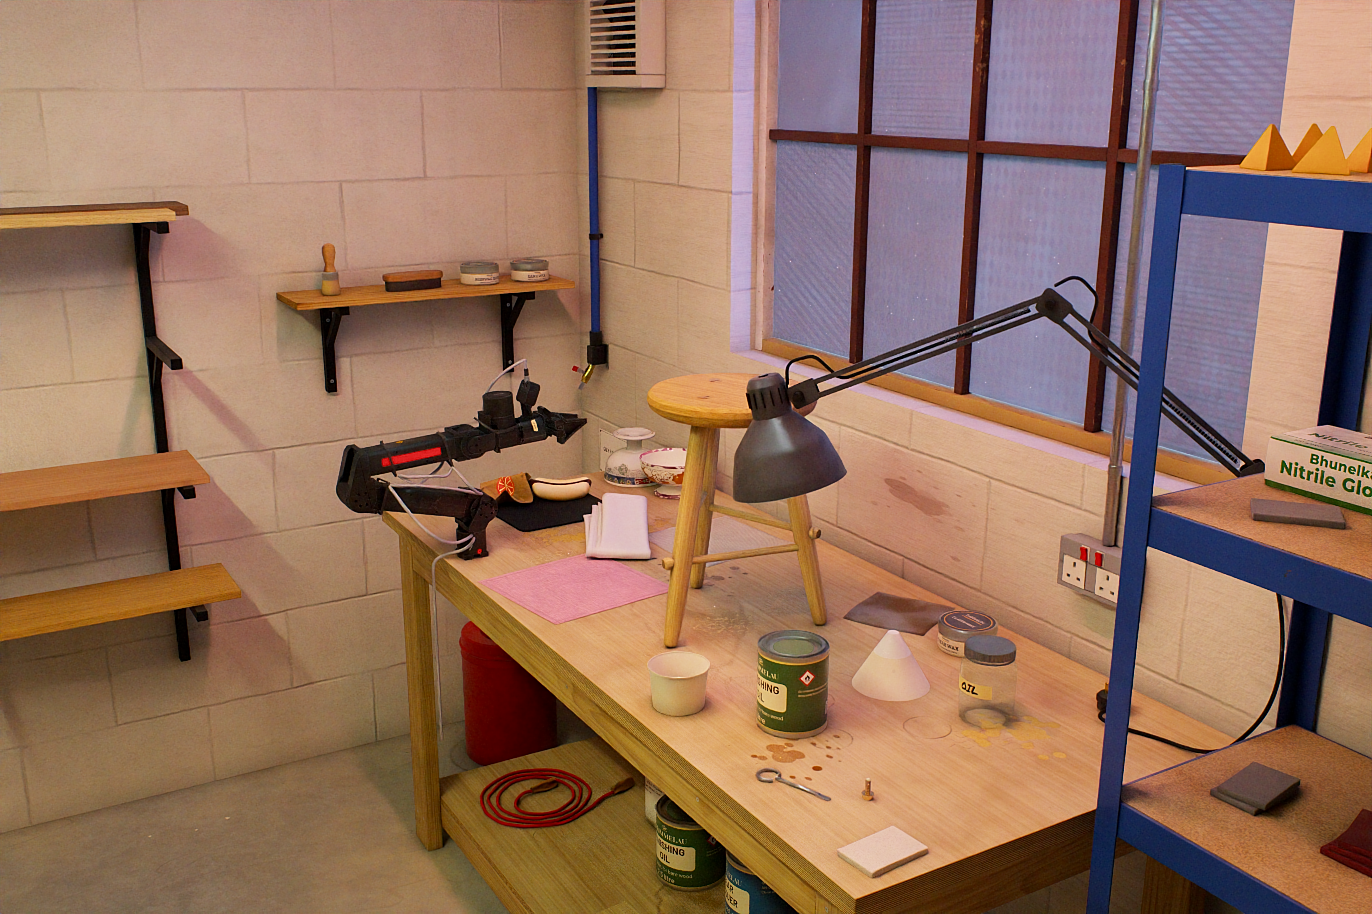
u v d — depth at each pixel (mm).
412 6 3359
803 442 2038
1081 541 2201
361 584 3659
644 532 2801
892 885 1639
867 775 1899
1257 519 1554
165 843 3278
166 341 3246
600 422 3785
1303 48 1783
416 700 3162
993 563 2450
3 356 3069
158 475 3058
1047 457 2296
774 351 3101
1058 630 2329
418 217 3497
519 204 3633
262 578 3511
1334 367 1783
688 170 3187
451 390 3660
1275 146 1478
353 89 3333
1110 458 2148
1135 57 2141
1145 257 2178
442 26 3410
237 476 3413
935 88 2552
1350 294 1763
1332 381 1788
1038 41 2312
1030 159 2366
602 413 3766
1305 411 1855
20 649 3240
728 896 2719
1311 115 1786
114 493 2960
